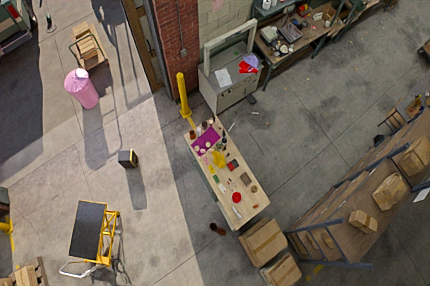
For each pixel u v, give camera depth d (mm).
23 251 3346
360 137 4317
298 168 4054
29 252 3349
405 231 3611
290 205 3801
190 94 4566
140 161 4040
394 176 2318
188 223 3661
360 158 4146
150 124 4324
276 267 2934
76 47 4740
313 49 5157
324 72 4907
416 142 2509
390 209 2303
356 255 2126
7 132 4179
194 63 3934
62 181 3849
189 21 3160
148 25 3361
